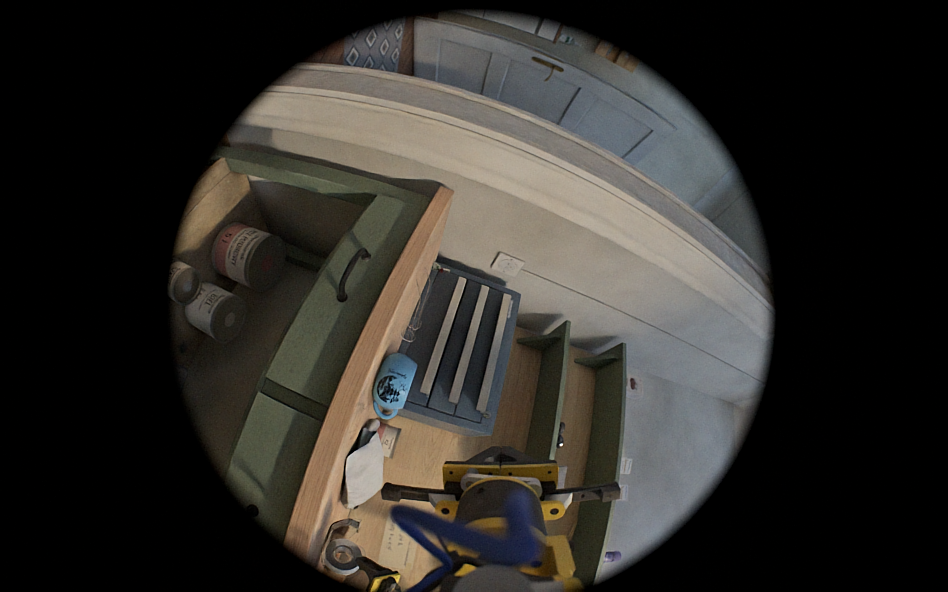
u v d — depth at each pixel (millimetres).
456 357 739
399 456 801
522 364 1065
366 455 439
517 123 546
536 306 1026
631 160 1951
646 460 1034
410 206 605
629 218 582
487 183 601
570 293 909
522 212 683
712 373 1105
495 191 648
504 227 743
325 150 628
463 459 847
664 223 552
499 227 747
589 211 602
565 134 575
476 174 586
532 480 161
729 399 1326
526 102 1810
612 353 1065
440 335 720
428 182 670
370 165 654
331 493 340
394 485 182
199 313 600
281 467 313
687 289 721
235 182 644
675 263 635
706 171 1880
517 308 864
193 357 670
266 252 743
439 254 911
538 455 807
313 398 376
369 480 447
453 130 513
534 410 972
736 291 629
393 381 456
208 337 794
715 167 1801
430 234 555
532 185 587
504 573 61
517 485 149
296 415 356
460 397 692
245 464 295
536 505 136
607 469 810
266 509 275
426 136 540
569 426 992
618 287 816
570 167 520
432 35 1354
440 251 897
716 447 1166
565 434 973
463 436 884
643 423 1121
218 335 645
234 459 292
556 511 148
